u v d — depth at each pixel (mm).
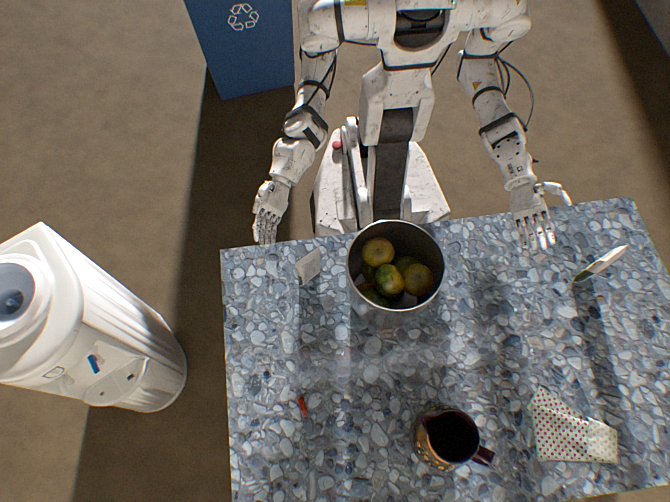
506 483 1086
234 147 2436
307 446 1125
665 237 2184
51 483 1796
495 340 1224
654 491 1752
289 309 1268
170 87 2613
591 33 2732
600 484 1082
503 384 1178
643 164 2352
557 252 1324
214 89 2602
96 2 2910
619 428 1131
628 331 1228
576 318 1245
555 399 1159
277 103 2553
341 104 2543
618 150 2390
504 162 1150
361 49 2709
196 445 1844
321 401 1168
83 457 1833
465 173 2347
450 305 1265
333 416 1153
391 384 1182
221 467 1810
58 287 1128
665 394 1161
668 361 1194
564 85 2573
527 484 1084
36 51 2744
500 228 1359
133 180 2362
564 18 2787
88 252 2200
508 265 1310
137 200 2313
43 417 1897
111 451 1840
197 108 2548
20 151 2448
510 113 1185
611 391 1166
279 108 2539
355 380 1187
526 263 1312
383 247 1115
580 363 1196
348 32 1048
